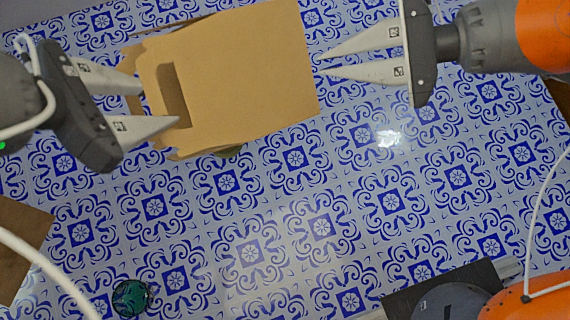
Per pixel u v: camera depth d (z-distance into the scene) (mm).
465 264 1023
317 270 1058
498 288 1006
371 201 1106
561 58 539
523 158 1142
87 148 430
